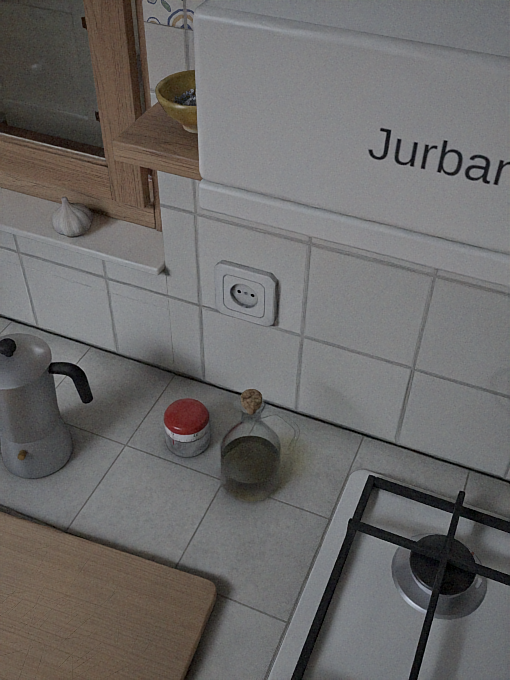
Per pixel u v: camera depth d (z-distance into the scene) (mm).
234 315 987
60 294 1124
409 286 856
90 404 1085
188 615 833
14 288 1161
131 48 853
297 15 224
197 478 993
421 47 212
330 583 861
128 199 995
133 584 859
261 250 910
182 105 693
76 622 825
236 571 895
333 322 940
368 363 962
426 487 988
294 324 969
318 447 1034
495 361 877
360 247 264
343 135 238
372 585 877
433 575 856
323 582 879
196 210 910
